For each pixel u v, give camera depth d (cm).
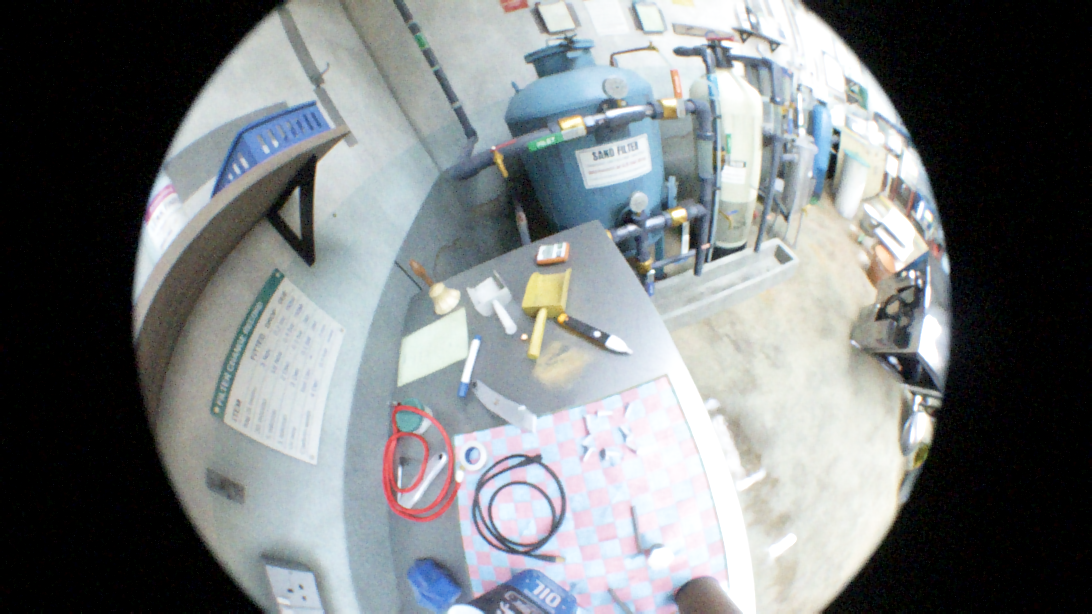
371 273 58.7
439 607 17.3
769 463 68.1
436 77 78.2
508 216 166.6
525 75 95.6
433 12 51.2
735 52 65.1
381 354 54.2
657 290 129.2
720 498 21.5
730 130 71.7
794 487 53.7
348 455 33.5
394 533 30.1
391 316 62.6
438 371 50.7
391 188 77.0
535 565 23.4
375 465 38.5
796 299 103.2
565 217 106.5
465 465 34.9
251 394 18.7
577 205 97.1
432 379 49.9
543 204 113.0
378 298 59.2
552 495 29.8
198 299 10.8
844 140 68.5
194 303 9.7
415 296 71.7
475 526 28.7
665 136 130.7
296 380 28.8
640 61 89.2
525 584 17.9
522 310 52.9
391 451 41.1
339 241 48.3
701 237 94.7
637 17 63.0
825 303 90.9
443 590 19.9
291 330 30.6
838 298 86.4
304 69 23.8
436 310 61.9
